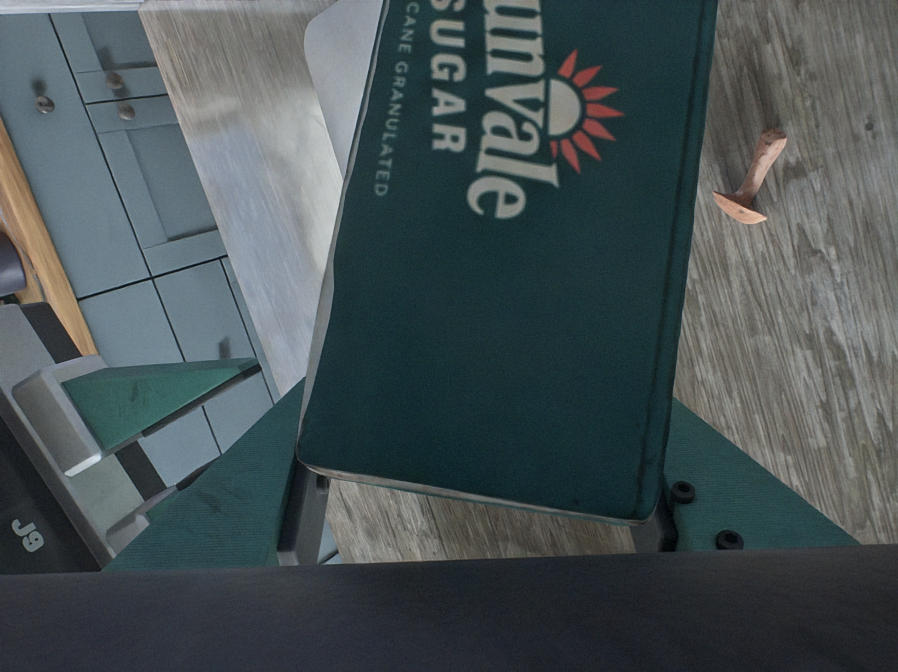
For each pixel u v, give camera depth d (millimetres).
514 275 72
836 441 457
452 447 70
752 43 408
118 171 1328
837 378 442
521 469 70
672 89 75
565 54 76
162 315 1369
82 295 1271
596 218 73
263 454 86
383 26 76
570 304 72
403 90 75
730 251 462
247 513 77
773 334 461
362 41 600
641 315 72
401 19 76
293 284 866
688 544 72
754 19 403
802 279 436
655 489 70
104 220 1305
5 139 1181
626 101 75
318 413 71
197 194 1441
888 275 401
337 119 661
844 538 71
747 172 436
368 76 76
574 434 70
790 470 487
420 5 76
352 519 979
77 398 160
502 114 74
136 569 71
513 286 72
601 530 640
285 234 839
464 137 74
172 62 882
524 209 73
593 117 75
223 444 1439
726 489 77
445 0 76
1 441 157
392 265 72
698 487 78
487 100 75
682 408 90
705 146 449
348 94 635
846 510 469
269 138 791
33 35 1241
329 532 1609
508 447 70
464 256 72
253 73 768
